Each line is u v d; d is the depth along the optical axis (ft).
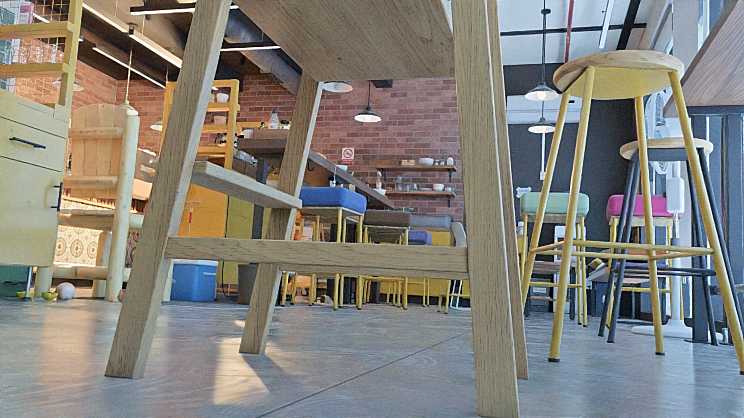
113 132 10.870
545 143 24.766
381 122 26.745
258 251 2.655
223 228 14.102
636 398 3.038
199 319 7.038
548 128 20.389
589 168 24.191
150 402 2.234
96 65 28.753
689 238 13.412
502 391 2.305
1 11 10.431
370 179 26.533
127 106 21.177
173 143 2.828
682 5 14.853
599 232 23.779
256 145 13.108
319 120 27.542
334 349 4.495
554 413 2.485
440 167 24.935
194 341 4.507
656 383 3.689
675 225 10.316
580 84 5.585
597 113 24.390
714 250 4.770
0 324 5.085
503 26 22.019
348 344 4.960
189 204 14.419
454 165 24.810
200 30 2.870
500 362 2.320
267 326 3.953
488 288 2.368
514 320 3.526
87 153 11.230
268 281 3.960
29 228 9.095
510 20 21.518
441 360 4.184
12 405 2.080
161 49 19.647
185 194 2.848
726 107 8.858
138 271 2.787
